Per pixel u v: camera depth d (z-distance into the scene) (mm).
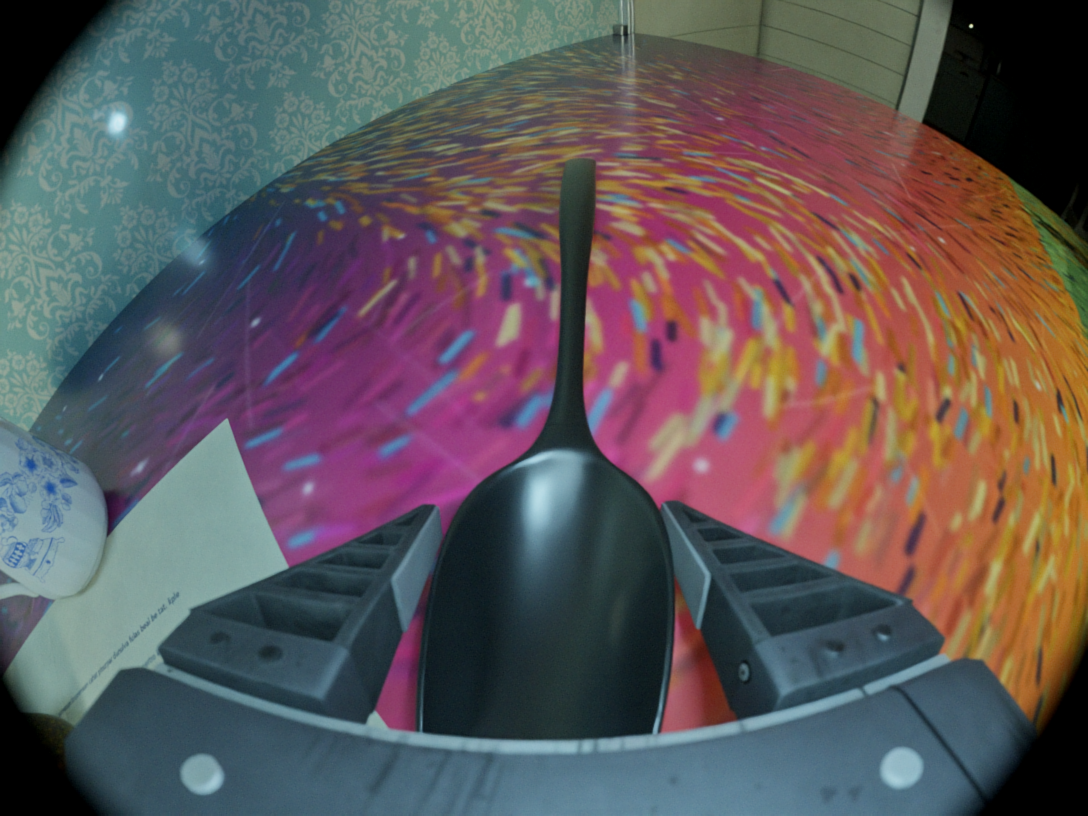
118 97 154
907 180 238
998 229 207
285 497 146
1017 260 186
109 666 106
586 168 217
